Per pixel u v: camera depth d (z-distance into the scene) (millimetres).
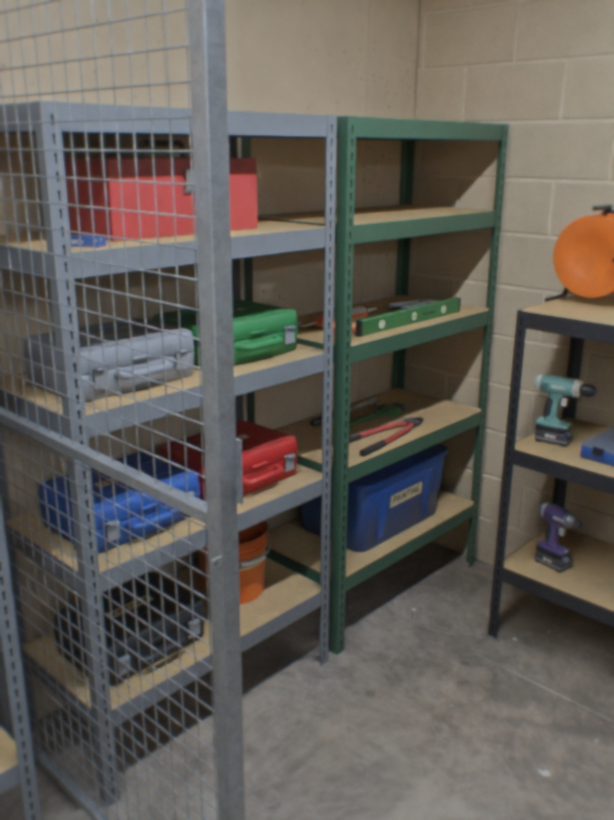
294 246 2232
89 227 1981
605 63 2658
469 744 2419
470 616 3082
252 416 2871
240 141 2594
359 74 2932
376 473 2940
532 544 3018
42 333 2229
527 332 3085
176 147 2418
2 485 2234
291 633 2968
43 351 1986
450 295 3292
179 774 2298
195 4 1119
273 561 2884
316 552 2949
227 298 1258
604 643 2918
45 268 1757
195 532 2198
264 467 2463
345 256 2396
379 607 3139
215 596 1423
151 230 1993
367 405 3287
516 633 2975
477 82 2994
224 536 1373
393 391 3479
